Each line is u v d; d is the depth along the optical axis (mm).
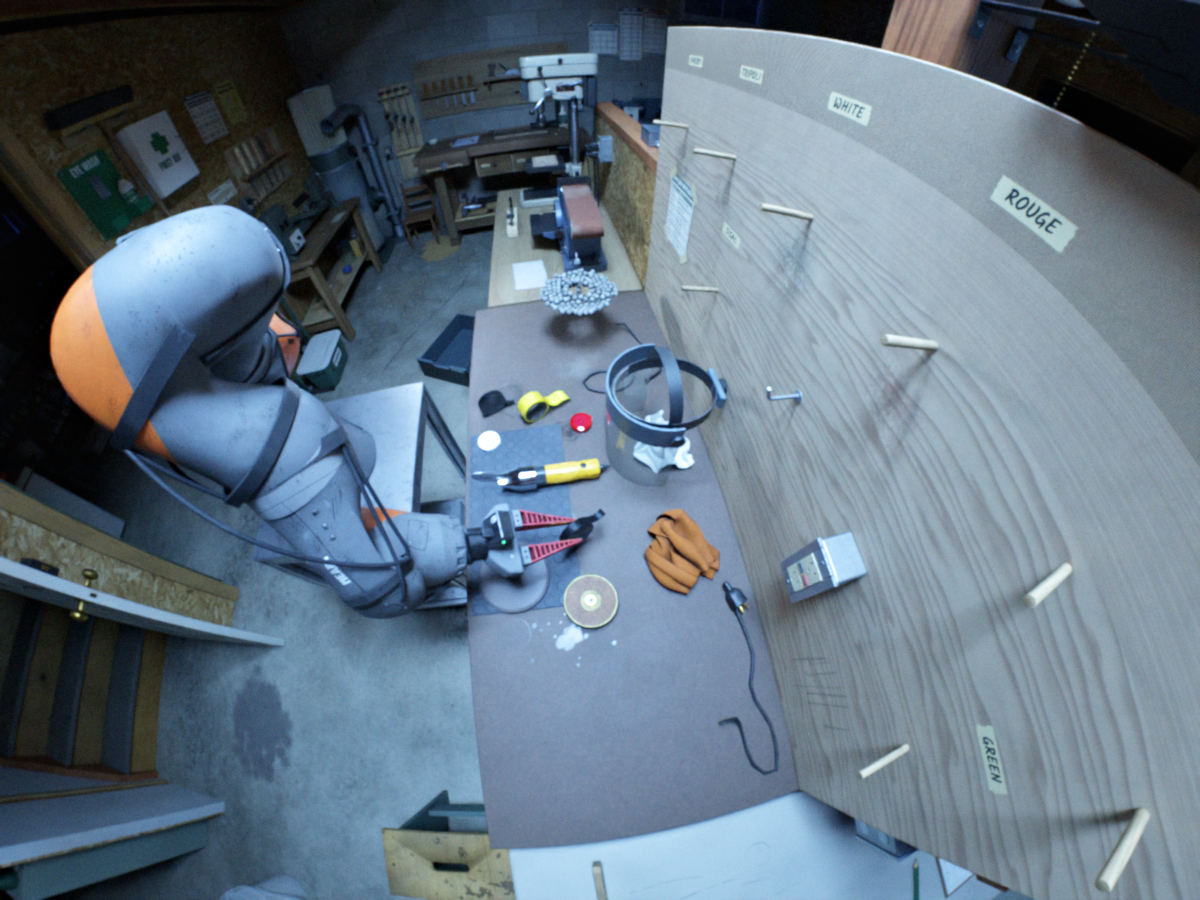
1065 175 96
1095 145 72
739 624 640
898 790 259
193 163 1011
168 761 898
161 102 770
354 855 858
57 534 571
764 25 1894
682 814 464
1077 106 1186
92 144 537
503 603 657
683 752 524
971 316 199
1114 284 90
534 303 1140
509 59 2069
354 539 359
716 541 729
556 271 1307
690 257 748
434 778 1072
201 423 222
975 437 214
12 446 1059
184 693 1101
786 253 426
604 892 426
